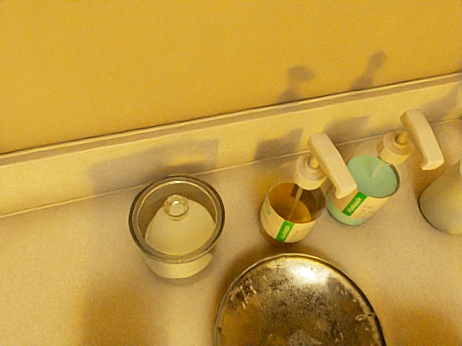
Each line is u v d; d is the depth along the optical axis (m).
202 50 0.306
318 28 0.324
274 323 0.357
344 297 0.363
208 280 0.378
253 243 0.404
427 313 0.376
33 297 0.355
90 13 0.249
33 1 0.231
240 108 0.390
